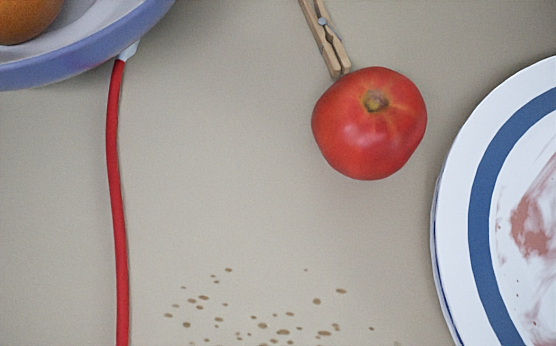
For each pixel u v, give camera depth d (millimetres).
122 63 384
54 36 381
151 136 373
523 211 341
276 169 366
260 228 350
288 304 332
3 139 370
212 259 342
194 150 370
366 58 401
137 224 349
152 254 342
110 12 386
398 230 352
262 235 349
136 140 372
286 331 326
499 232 325
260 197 358
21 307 328
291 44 405
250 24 411
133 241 345
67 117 377
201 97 386
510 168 341
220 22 411
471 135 344
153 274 338
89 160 366
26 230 346
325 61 396
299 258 343
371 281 339
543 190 347
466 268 313
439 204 325
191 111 381
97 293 332
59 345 320
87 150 368
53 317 326
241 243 346
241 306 331
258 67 396
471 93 392
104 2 393
